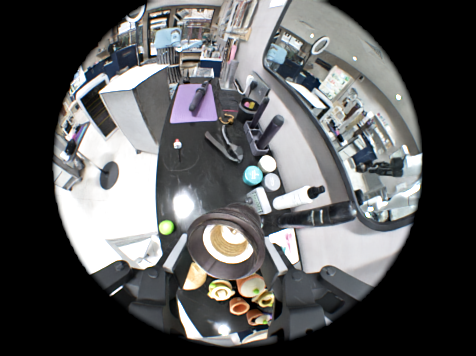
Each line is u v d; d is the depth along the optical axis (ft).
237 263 0.186
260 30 1.147
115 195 2.395
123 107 1.505
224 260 0.192
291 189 1.253
